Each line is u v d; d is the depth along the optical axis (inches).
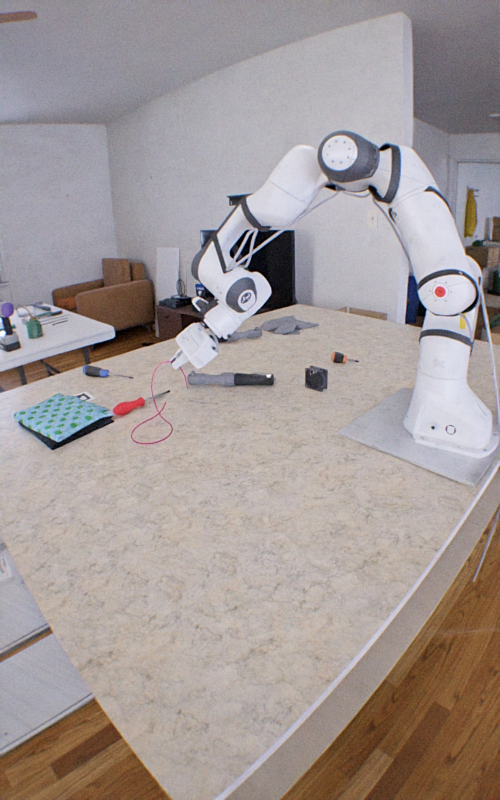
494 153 183.79
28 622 47.84
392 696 39.67
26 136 140.87
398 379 47.49
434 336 31.88
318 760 33.65
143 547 24.40
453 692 39.02
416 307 179.00
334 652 17.61
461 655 43.34
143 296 167.24
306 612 19.89
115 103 132.79
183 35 81.59
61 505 27.96
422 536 24.44
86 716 37.42
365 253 98.83
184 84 120.25
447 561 47.36
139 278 168.81
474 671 41.03
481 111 142.57
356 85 83.39
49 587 21.04
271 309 113.18
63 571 22.25
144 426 38.85
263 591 21.29
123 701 15.23
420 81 115.16
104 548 24.20
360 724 36.98
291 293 106.19
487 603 49.97
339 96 87.45
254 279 38.80
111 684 15.96
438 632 46.91
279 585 21.64
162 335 141.05
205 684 16.23
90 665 16.77
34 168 148.09
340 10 70.44
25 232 154.49
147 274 174.09
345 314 76.29
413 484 29.40
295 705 15.24
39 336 73.51
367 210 94.22
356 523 26.01
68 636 18.17
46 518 26.58
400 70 75.04
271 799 24.57
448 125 175.49
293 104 96.96
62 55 82.33
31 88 100.84
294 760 27.56
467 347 31.36
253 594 21.11
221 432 37.51
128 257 181.74
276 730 14.21
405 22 70.66
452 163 201.13
